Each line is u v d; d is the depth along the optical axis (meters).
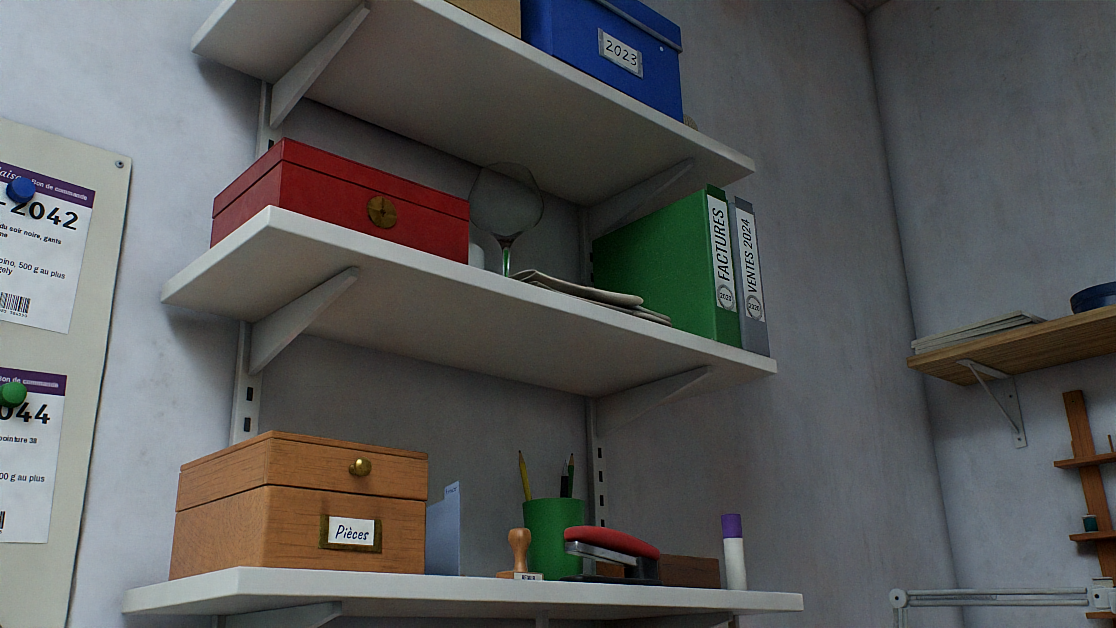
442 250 0.931
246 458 0.770
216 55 1.049
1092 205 1.846
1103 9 1.912
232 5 0.972
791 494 1.593
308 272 0.880
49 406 0.858
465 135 1.217
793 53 2.032
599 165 1.299
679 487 1.409
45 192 0.906
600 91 1.140
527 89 1.124
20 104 0.920
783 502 1.572
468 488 1.150
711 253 1.203
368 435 1.077
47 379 0.863
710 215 1.224
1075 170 1.884
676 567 1.073
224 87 1.075
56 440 0.854
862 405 1.827
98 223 0.932
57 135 0.929
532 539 1.059
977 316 1.967
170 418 0.933
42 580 0.818
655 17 1.257
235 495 0.770
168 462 0.920
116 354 0.915
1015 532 1.824
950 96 2.119
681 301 1.217
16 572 0.807
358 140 1.182
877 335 1.943
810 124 1.997
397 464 0.820
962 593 1.478
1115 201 1.817
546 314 1.001
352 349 1.093
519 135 1.220
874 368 1.898
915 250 2.102
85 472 0.863
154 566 0.887
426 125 1.193
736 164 1.306
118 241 0.940
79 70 0.968
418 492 0.827
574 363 1.166
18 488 0.824
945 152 2.099
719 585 1.118
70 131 0.945
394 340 1.067
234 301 0.944
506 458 1.202
